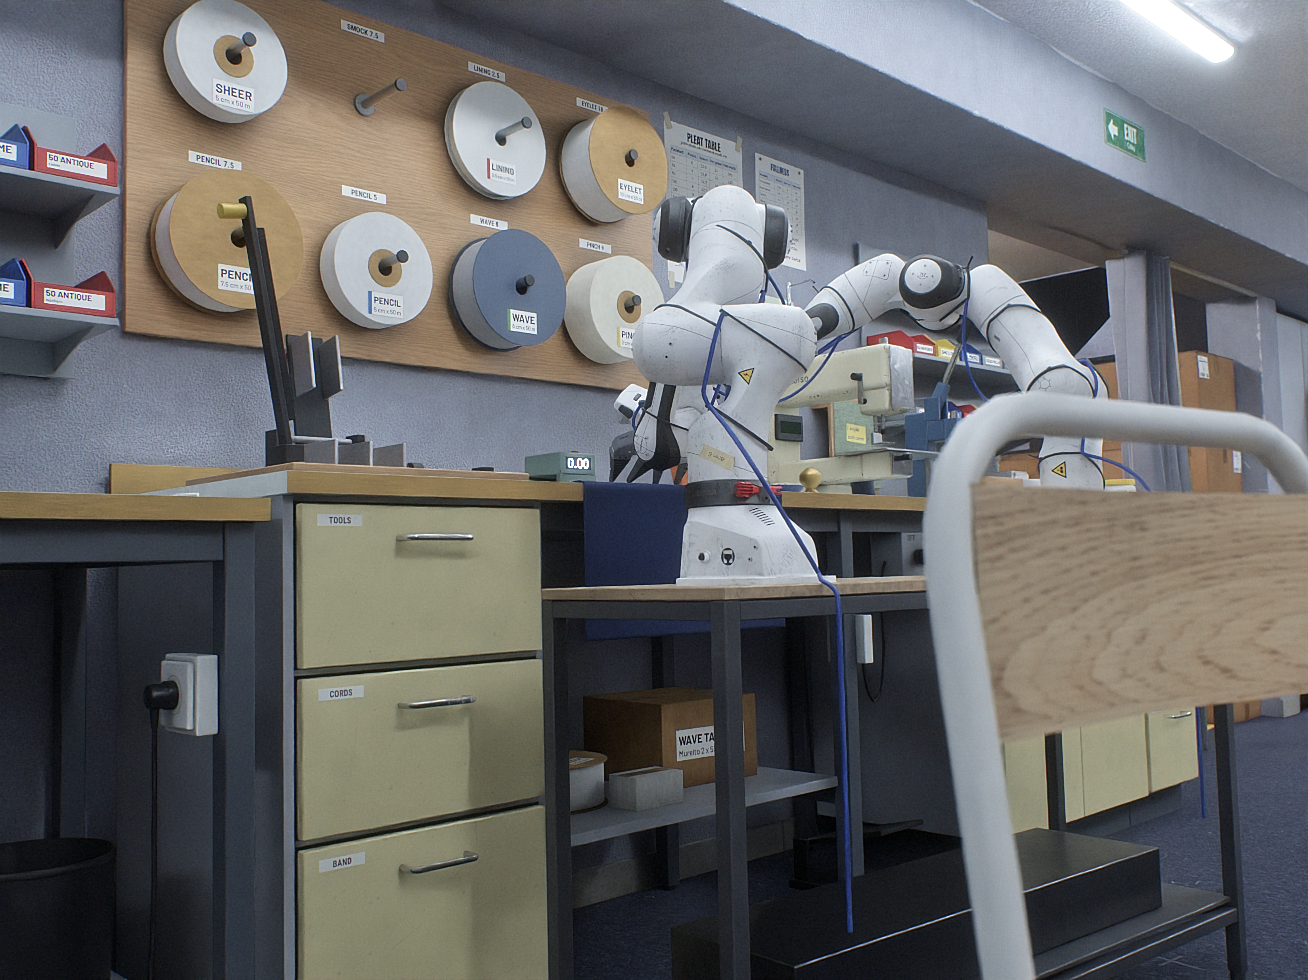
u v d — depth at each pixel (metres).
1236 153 4.768
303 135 2.378
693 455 1.667
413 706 1.734
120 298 2.141
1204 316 6.154
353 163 2.452
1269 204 4.988
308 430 2.086
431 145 2.587
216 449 2.244
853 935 1.665
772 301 3.387
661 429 2.100
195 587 1.864
